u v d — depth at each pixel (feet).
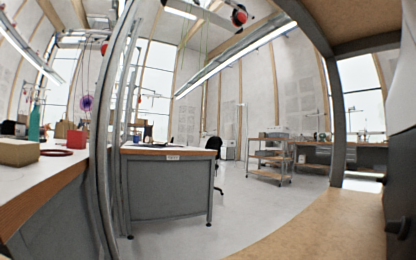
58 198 0.587
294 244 0.269
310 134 11.205
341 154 0.653
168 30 22.158
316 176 9.749
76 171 0.936
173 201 3.540
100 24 17.962
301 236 0.296
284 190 7.240
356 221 0.265
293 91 13.514
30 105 11.172
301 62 12.376
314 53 10.862
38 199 0.341
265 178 10.218
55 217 0.535
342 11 0.356
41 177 0.438
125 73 3.058
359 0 0.223
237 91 21.993
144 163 3.223
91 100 7.876
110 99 1.475
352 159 6.372
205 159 3.988
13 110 7.298
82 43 2.956
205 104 30.661
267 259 0.235
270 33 7.676
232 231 3.692
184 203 3.692
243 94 20.738
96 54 19.554
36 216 0.302
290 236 0.309
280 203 5.540
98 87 1.303
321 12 0.437
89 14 13.413
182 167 3.706
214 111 27.751
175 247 2.839
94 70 19.665
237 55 10.808
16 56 5.397
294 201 5.564
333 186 0.669
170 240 3.103
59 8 9.023
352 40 0.514
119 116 3.012
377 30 0.303
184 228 3.774
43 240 0.310
